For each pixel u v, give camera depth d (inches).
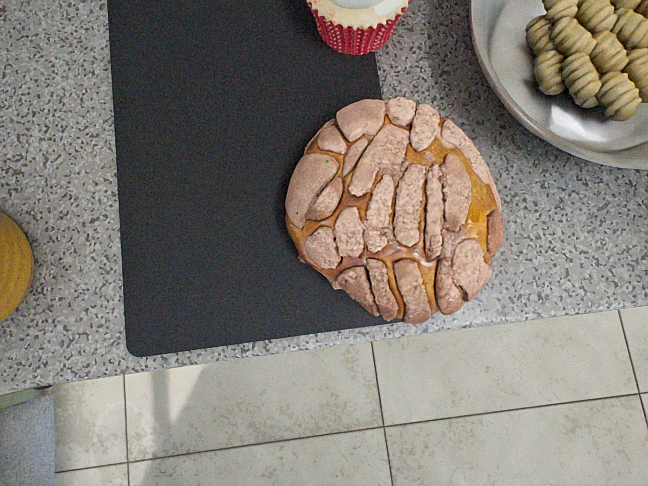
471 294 9.12
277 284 10.41
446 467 42.66
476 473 42.53
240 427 43.58
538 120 11.11
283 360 44.62
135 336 10.26
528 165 10.93
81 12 11.86
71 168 11.11
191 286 10.44
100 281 10.61
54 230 10.84
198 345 10.20
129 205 10.80
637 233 10.60
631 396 43.52
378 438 43.20
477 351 44.47
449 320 10.32
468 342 44.63
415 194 8.64
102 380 44.57
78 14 11.85
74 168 11.11
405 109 9.16
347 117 9.33
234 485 42.69
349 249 8.79
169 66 11.42
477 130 11.11
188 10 11.69
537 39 10.80
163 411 43.96
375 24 9.89
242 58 11.43
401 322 10.33
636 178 10.83
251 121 11.13
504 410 43.55
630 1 10.36
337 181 8.83
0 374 10.27
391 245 8.66
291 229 9.59
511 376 44.01
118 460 43.26
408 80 11.38
